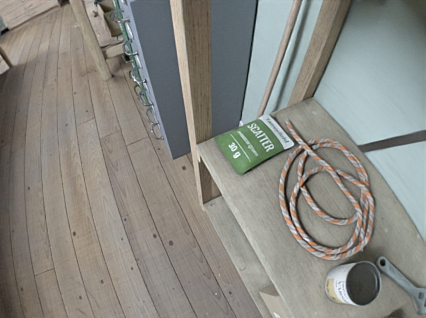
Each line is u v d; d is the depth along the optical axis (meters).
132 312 0.770
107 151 1.181
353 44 0.387
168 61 0.649
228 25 0.629
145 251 0.906
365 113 0.439
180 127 0.949
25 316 0.710
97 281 0.833
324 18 0.373
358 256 0.357
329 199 0.424
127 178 1.092
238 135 0.482
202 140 0.504
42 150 1.206
